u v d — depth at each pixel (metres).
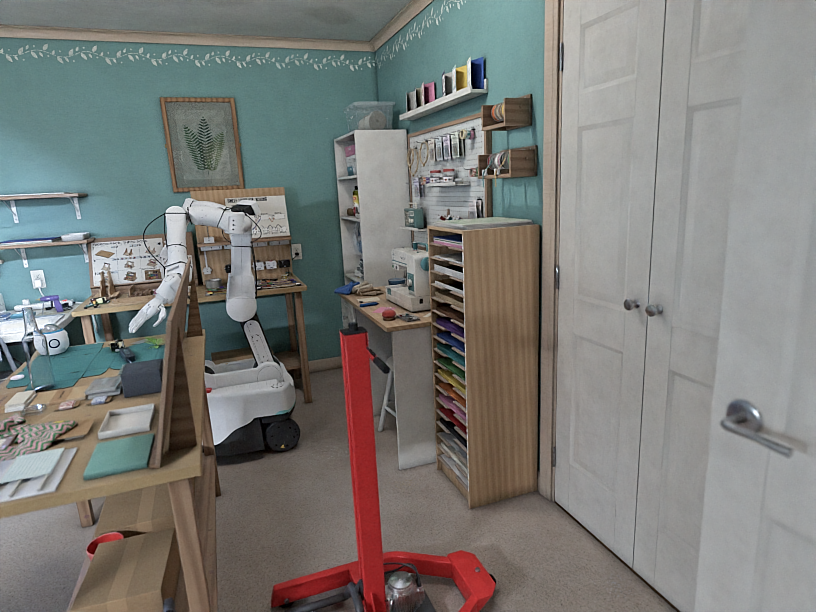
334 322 4.083
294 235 3.844
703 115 1.391
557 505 2.270
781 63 0.790
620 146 1.675
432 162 3.010
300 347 3.401
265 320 3.894
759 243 0.857
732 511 0.968
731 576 0.988
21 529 2.290
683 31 1.408
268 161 3.681
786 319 0.834
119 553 1.560
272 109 3.623
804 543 0.861
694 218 1.451
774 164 0.819
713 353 1.445
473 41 2.456
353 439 1.485
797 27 0.764
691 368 1.520
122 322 3.560
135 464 1.159
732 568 0.984
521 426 2.284
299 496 2.433
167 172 3.475
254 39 3.475
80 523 2.312
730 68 1.298
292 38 3.527
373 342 3.153
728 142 1.330
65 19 2.958
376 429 3.067
